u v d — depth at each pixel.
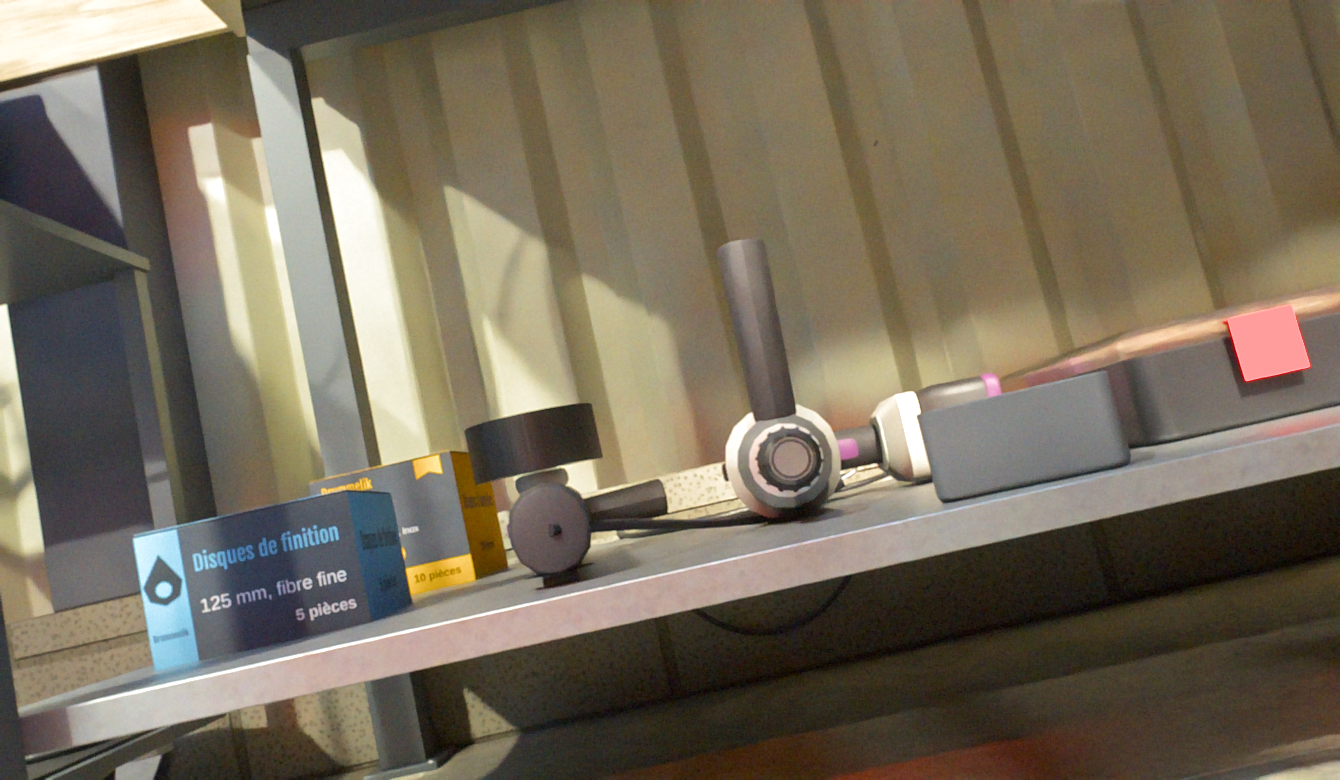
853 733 0.888
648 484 0.955
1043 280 1.358
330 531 0.673
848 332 1.352
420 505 0.967
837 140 1.380
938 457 0.568
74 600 1.240
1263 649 0.865
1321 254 1.338
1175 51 1.415
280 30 1.239
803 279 1.362
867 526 0.529
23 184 1.299
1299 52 1.367
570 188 1.430
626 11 1.412
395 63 1.460
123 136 1.337
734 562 0.520
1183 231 1.348
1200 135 1.401
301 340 1.187
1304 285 1.334
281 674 0.523
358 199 1.400
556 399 1.359
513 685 1.209
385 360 1.374
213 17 1.301
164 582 0.665
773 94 1.391
